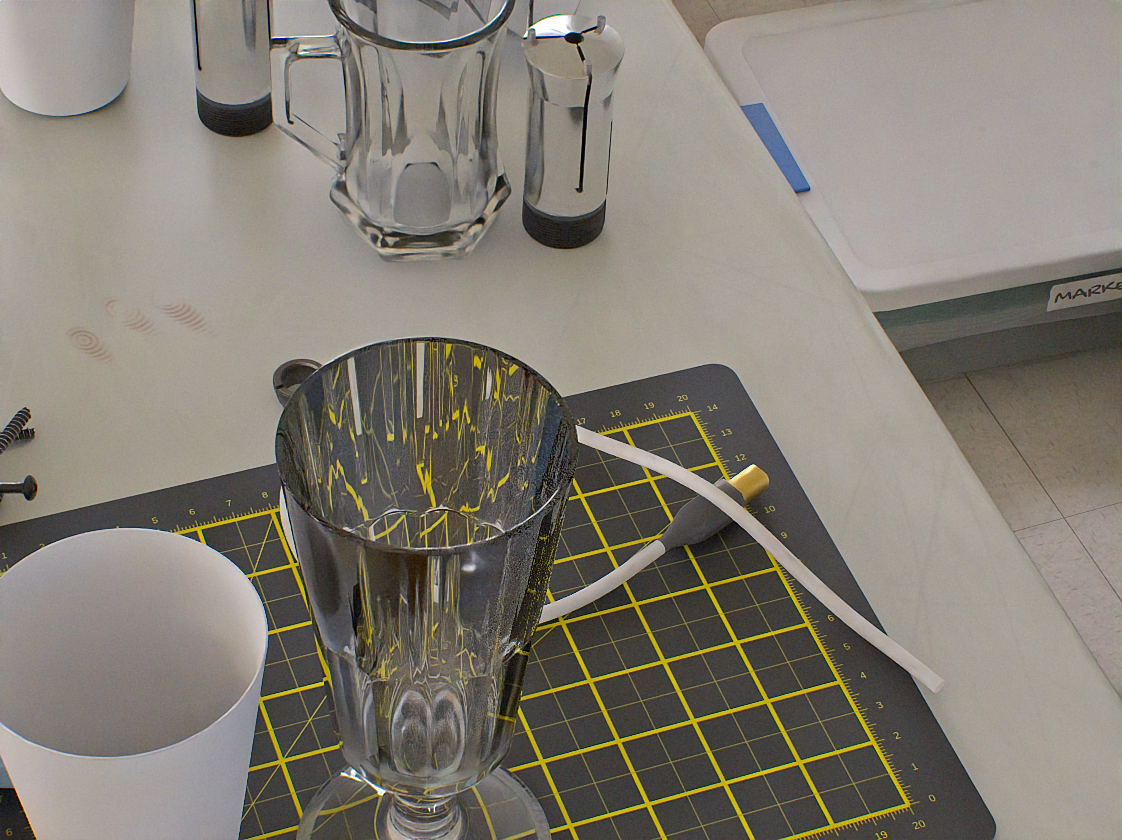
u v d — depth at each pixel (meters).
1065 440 2.424
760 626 0.850
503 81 1.049
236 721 0.689
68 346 0.932
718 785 0.805
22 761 0.684
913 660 0.836
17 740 0.674
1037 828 0.801
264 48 0.993
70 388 0.918
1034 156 2.484
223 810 0.720
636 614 0.852
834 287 0.971
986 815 0.801
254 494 0.882
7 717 0.726
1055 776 0.816
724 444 0.908
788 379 0.935
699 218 0.995
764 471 0.899
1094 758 0.821
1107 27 2.632
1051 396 2.465
